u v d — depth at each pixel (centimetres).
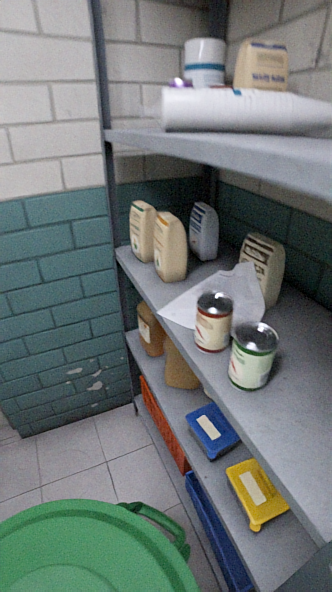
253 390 49.8
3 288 99.7
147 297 77.0
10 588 44.0
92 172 94.0
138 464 132.2
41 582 44.5
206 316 53.9
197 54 68.3
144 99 88.8
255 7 68.0
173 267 80.3
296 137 49.9
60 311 115.0
